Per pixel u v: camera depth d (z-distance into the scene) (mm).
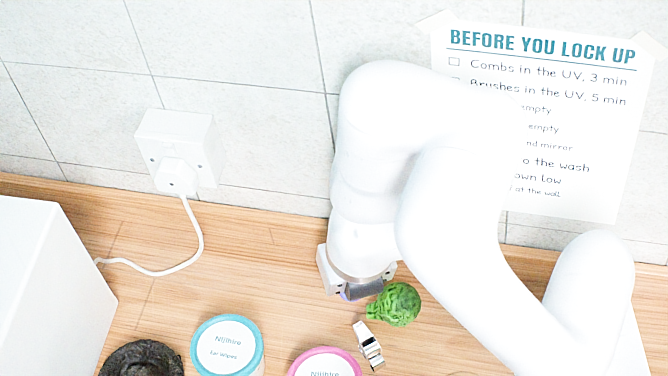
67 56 1019
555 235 1077
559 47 825
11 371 919
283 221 1168
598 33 801
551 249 1104
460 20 830
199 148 1026
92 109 1095
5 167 1268
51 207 988
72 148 1180
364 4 845
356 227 943
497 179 723
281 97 989
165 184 1063
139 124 1097
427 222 696
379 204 863
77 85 1061
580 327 790
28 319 947
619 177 956
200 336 1086
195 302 1182
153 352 1106
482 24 826
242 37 924
